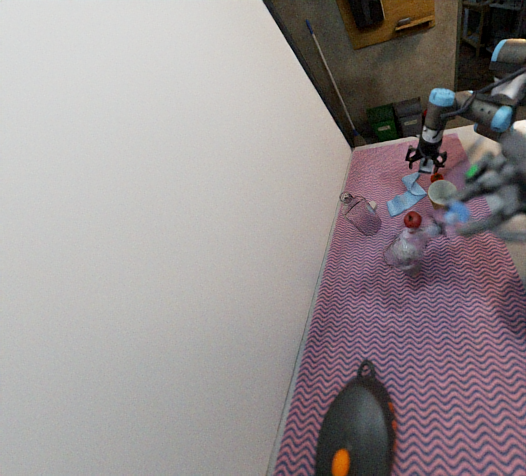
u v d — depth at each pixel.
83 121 0.207
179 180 0.280
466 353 0.379
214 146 0.336
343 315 0.478
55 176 0.186
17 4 0.181
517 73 0.361
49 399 0.168
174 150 0.280
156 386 0.228
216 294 0.304
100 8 0.231
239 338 0.327
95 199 0.207
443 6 1.347
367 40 1.490
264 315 0.378
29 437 0.158
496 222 0.189
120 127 0.232
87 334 0.190
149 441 0.217
